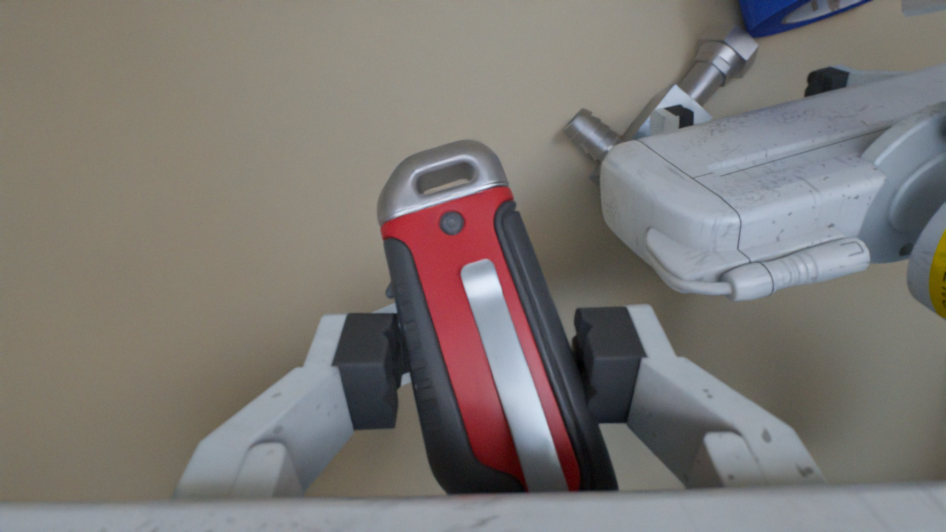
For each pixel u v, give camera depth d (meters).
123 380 0.325
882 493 0.057
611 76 0.325
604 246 0.334
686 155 0.198
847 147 0.185
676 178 0.185
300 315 0.328
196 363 0.327
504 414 0.094
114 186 0.315
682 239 0.175
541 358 0.096
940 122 0.163
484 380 0.094
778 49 0.330
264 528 0.056
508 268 0.099
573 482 0.092
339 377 0.090
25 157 0.310
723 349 0.345
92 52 0.307
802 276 0.156
